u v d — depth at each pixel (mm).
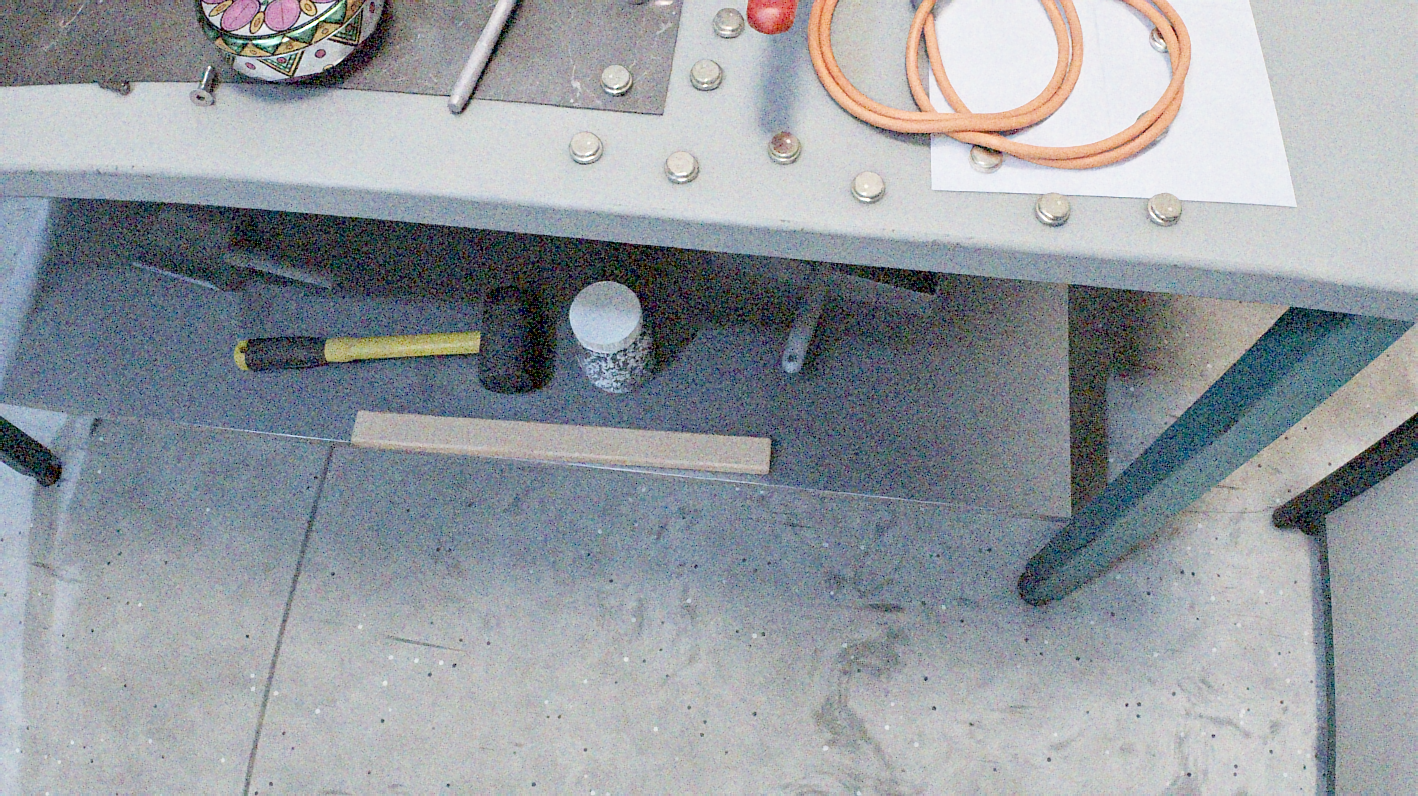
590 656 1162
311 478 1248
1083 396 1286
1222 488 1237
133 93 490
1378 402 1280
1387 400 1281
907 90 485
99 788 1094
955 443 1029
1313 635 1164
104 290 1105
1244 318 1329
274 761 1115
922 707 1138
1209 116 477
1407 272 445
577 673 1155
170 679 1150
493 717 1136
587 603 1186
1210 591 1187
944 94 479
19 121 487
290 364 1047
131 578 1197
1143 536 891
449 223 486
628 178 466
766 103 482
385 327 1084
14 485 1243
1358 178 465
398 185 465
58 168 474
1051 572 1052
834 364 1064
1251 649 1160
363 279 1107
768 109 481
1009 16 502
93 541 1215
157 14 509
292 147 474
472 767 1115
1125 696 1141
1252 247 450
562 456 1008
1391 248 450
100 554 1208
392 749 1122
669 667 1157
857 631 1171
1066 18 501
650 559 1206
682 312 1089
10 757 1102
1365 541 1051
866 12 504
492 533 1219
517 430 1015
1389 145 473
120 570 1201
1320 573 1194
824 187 463
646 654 1162
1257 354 620
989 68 489
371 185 466
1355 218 456
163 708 1136
